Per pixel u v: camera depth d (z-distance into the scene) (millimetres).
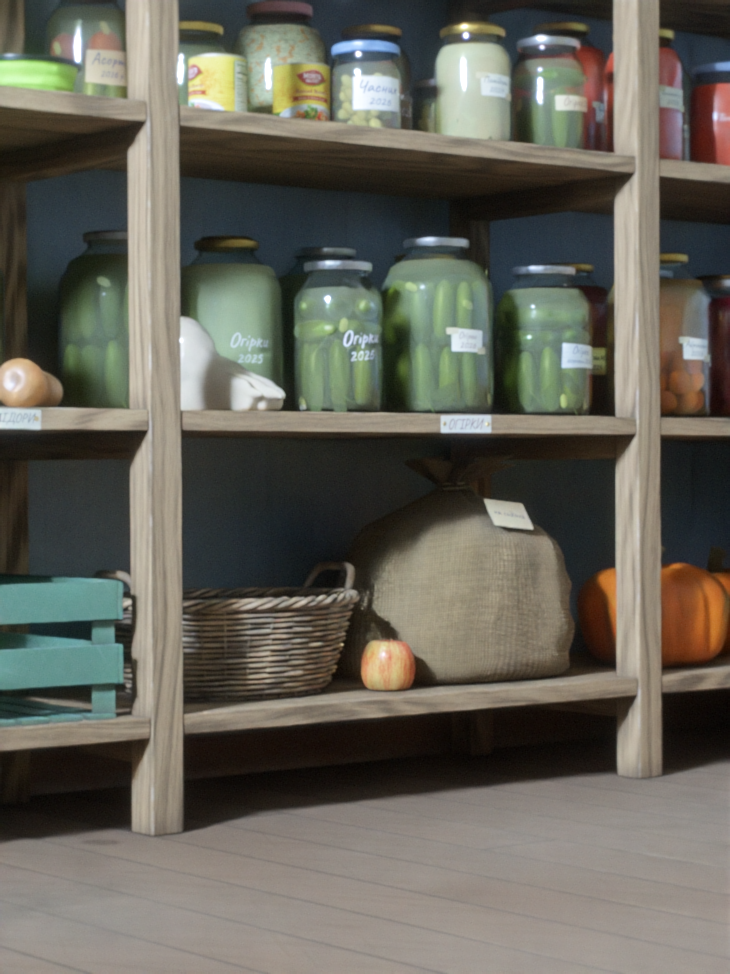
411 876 2478
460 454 3548
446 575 3146
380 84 3037
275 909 2294
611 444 3294
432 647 3126
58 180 3177
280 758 3386
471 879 2458
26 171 2973
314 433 3021
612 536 3822
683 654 3395
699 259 3946
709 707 3944
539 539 3236
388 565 3185
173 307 2777
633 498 3261
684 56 3922
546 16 3729
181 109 2785
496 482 3666
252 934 2170
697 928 2188
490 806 2998
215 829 2816
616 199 3282
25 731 2656
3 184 3039
